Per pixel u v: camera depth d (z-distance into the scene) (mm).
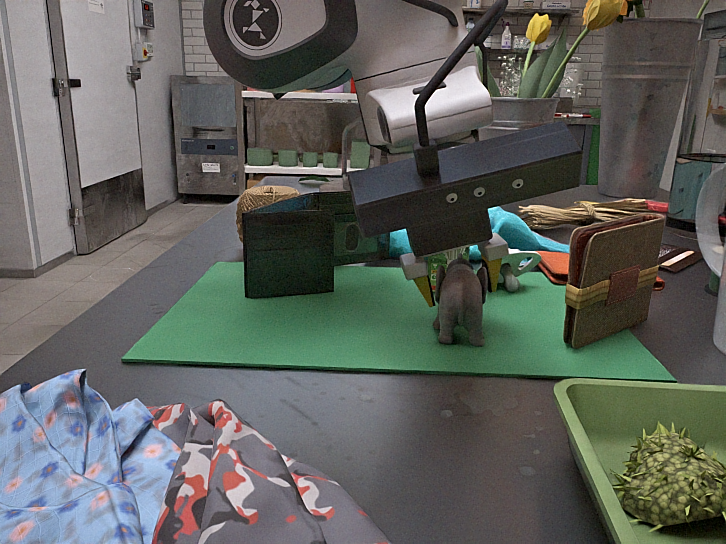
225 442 269
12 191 3204
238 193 5309
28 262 3316
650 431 336
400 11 387
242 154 3652
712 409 332
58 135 3527
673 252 714
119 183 4178
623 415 336
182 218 4833
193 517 244
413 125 362
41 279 3325
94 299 3046
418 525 276
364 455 327
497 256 460
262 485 257
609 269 452
